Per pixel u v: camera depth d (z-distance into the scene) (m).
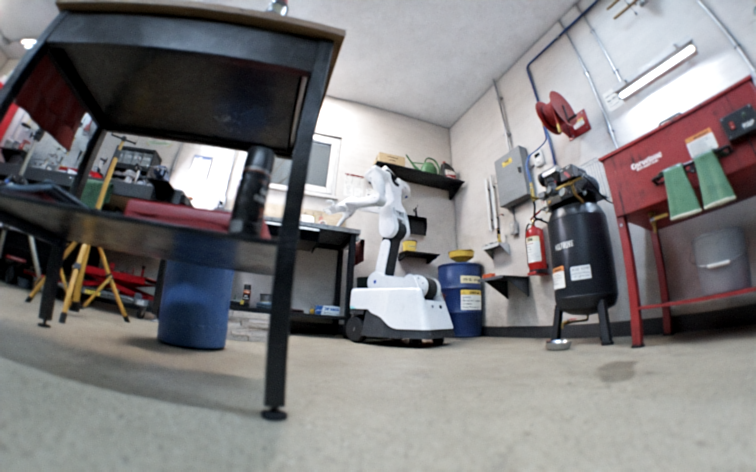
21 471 0.080
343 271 2.815
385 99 3.447
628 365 0.642
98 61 0.495
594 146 1.793
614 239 1.577
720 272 0.689
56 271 0.572
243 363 0.782
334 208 2.394
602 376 0.584
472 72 2.922
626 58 1.503
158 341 0.844
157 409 0.308
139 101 0.667
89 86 0.566
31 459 0.098
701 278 0.785
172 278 0.897
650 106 1.360
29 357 0.284
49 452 0.119
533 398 0.502
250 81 0.648
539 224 2.245
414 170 3.132
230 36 0.558
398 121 3.654
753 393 0.206
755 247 0.750
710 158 0.667
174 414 0.310
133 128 0.784
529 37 2.365
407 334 1.647
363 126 3.430
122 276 1.414
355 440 0.336
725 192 0.608
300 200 0.503
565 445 0.271
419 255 3.024
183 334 0.839
